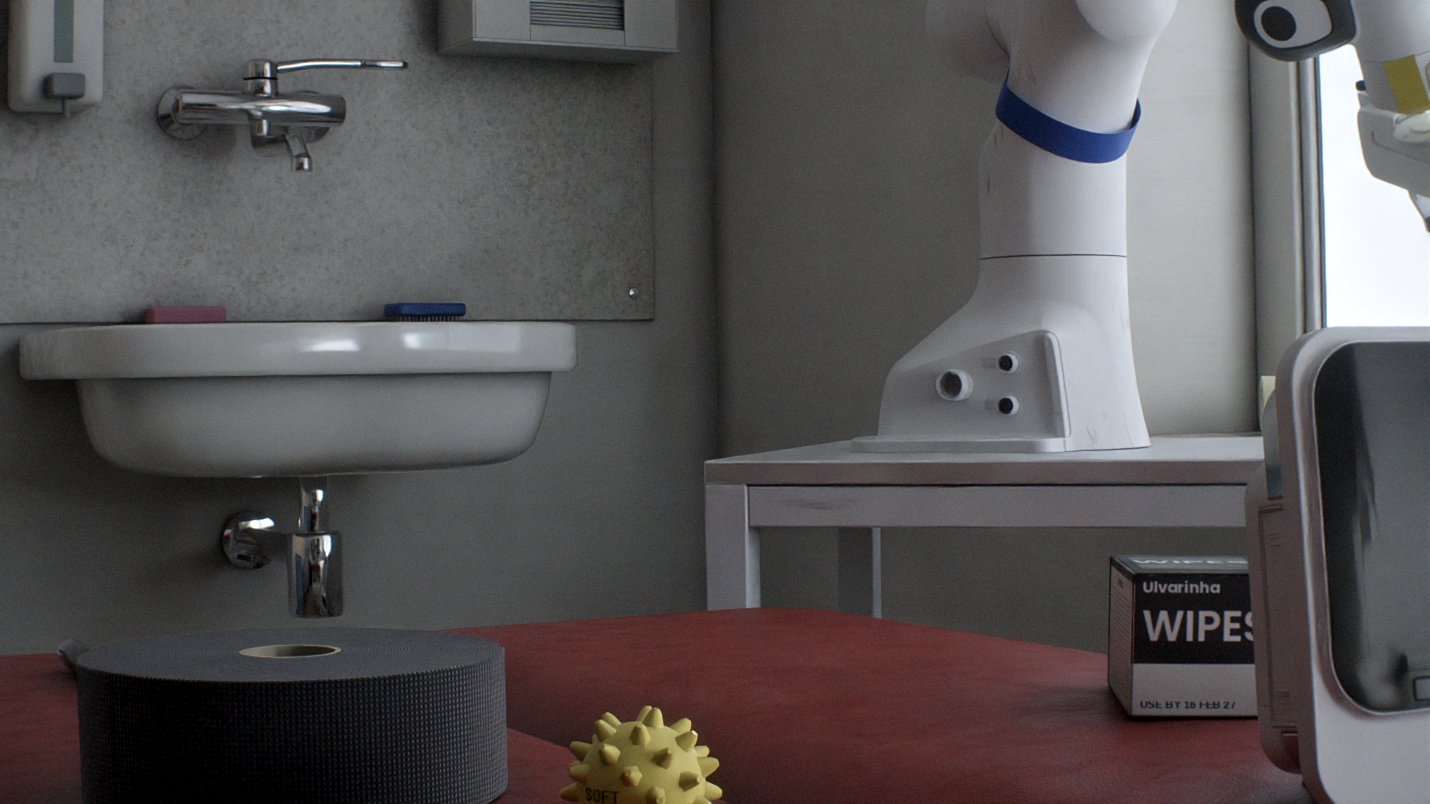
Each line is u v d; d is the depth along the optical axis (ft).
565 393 8.837
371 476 8.447
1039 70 5.100
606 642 4.004
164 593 8.055
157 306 8.024
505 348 7.207
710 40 9.153
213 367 6.749
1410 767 2.271
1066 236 5.157
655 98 9.031
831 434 8.371
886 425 5.313
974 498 4.747
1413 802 2.267
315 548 7.415
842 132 8.263
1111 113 5.146
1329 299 6.877
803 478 4.862
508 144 8.696
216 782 2.306
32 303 7.801
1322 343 2.303
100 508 7.942
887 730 2.998
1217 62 7.008
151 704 2.329
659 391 9.037
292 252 8.274
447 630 4.286
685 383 9.094
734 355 9.026
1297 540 2.274
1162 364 6.886
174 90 8.026
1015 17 5.135
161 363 6.724
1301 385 2.288
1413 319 6.550
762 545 8.847
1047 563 7.186
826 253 8.381
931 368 5.255
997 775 2.658
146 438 6.865
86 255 7.897
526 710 3.590
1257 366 7.067
